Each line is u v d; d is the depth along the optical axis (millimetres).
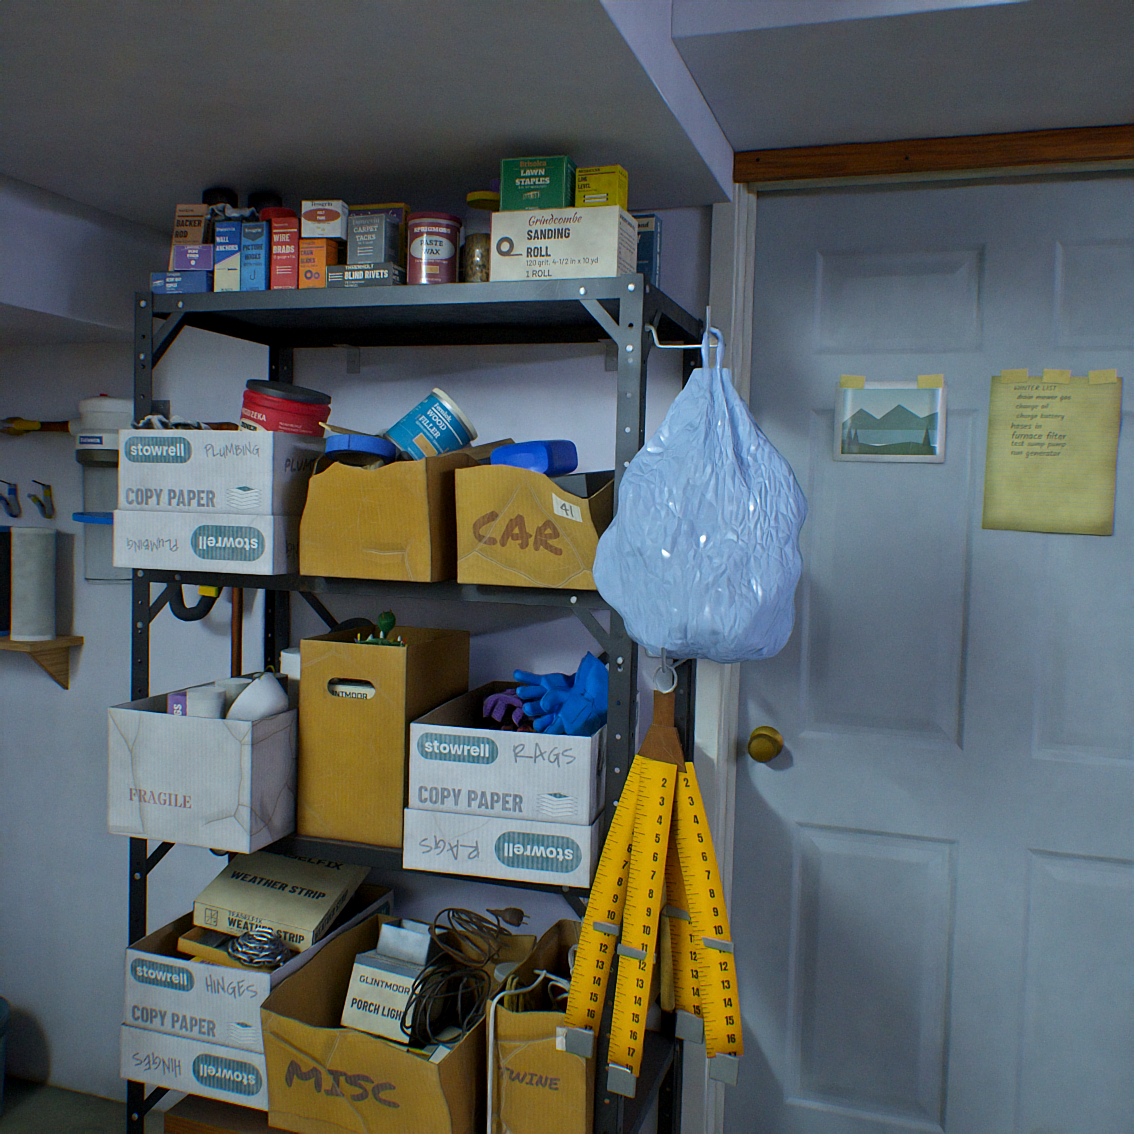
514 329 2204
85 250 2211
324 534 1766
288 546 1820
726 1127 2241
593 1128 1747
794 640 2163
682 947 1594
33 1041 2667
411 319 2127
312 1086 1755
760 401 2167
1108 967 2011
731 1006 1542
